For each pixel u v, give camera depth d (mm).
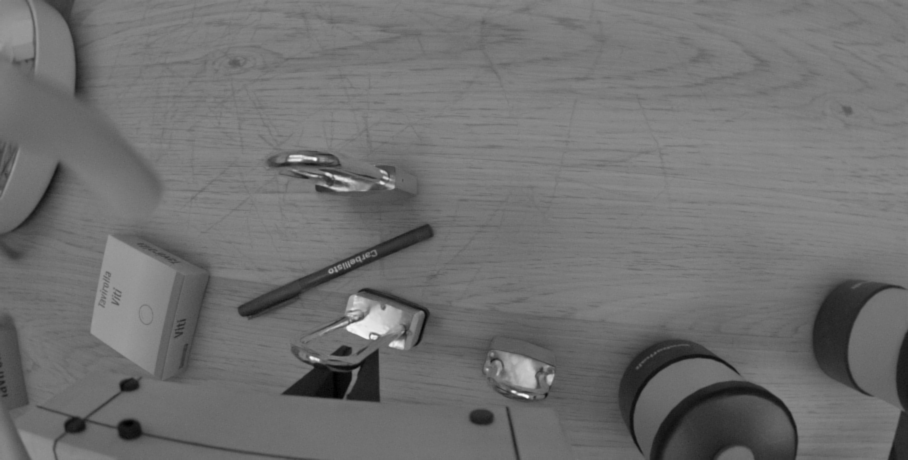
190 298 338
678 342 292
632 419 266
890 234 275
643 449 239
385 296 301
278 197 341
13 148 347
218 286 352
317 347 342
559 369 317
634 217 305
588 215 310
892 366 196
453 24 317
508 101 314
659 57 298
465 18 316
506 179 317
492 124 316
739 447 191
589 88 306
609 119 305
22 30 345
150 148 358
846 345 244
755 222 293
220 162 348
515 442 111
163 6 353
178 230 356
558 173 312
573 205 311
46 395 395
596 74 305
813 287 288
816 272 287
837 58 276
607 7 301
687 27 293
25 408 405
